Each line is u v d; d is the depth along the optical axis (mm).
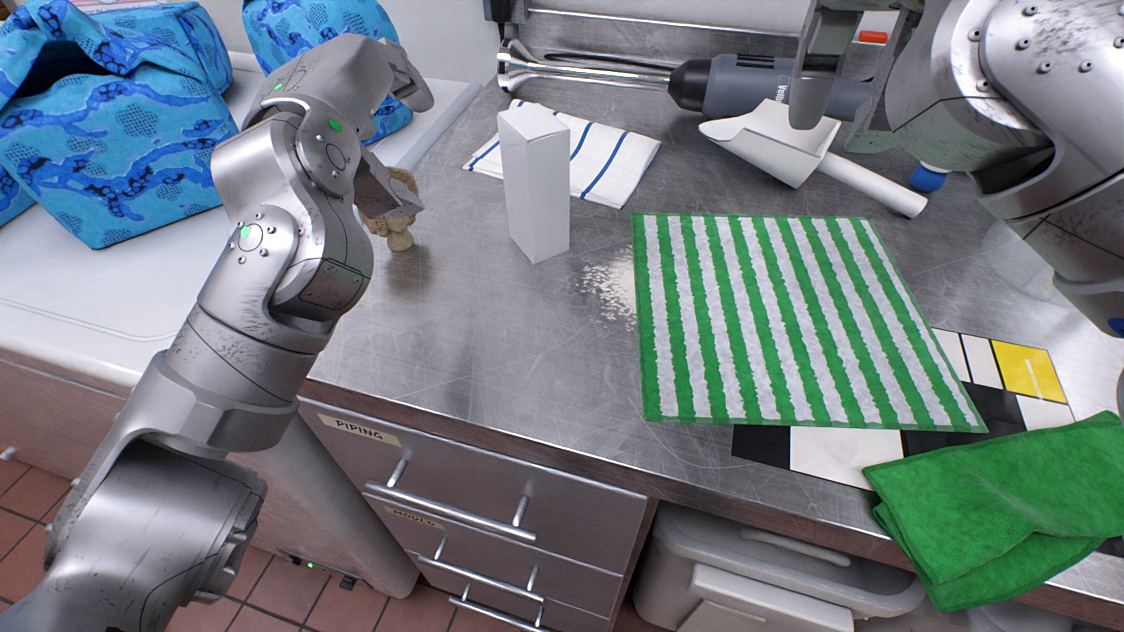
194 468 234
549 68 710
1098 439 372
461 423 405
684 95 670
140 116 546
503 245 537
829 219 554
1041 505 344
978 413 396
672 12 788
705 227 548
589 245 535
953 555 321
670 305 474
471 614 1107
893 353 435
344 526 751
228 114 617
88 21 511
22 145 504
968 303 476
